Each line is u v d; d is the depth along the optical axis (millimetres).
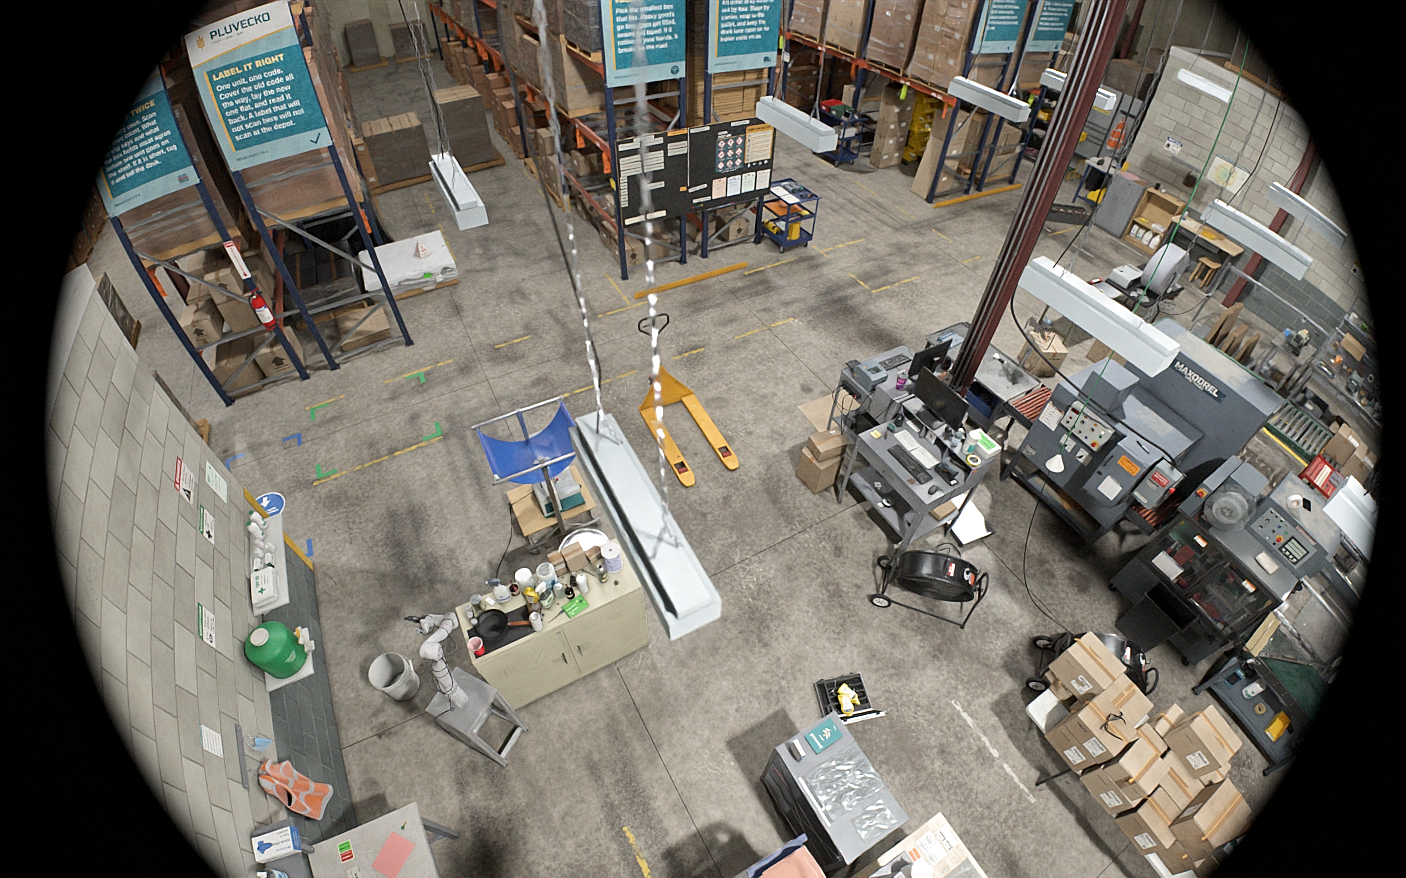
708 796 4085
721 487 6021
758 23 6918
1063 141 3475
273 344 6794
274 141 5147
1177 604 4581
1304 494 3993
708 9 6522
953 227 10083
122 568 2433
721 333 7791
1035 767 4214
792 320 8033
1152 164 9434
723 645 4882
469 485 5947
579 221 9801
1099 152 11465
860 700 4562
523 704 4457
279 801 2968
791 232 9098
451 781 4063
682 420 6665
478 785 4059
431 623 3422
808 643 4912
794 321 8018
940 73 9320
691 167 7836
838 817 3173
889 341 7773
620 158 7242
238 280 6093
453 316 7903
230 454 6109
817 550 5539
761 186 8635
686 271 8809
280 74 4788
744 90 7698
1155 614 4569
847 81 14007
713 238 8959
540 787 4078
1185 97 8445
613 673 4692
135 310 8030
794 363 7408
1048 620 5075
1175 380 4821
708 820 3973
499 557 5388
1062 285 2692
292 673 3506
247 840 2451
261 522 4119
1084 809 3981
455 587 5160
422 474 6023
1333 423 6549
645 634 4688
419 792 3991
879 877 2455
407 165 10528
